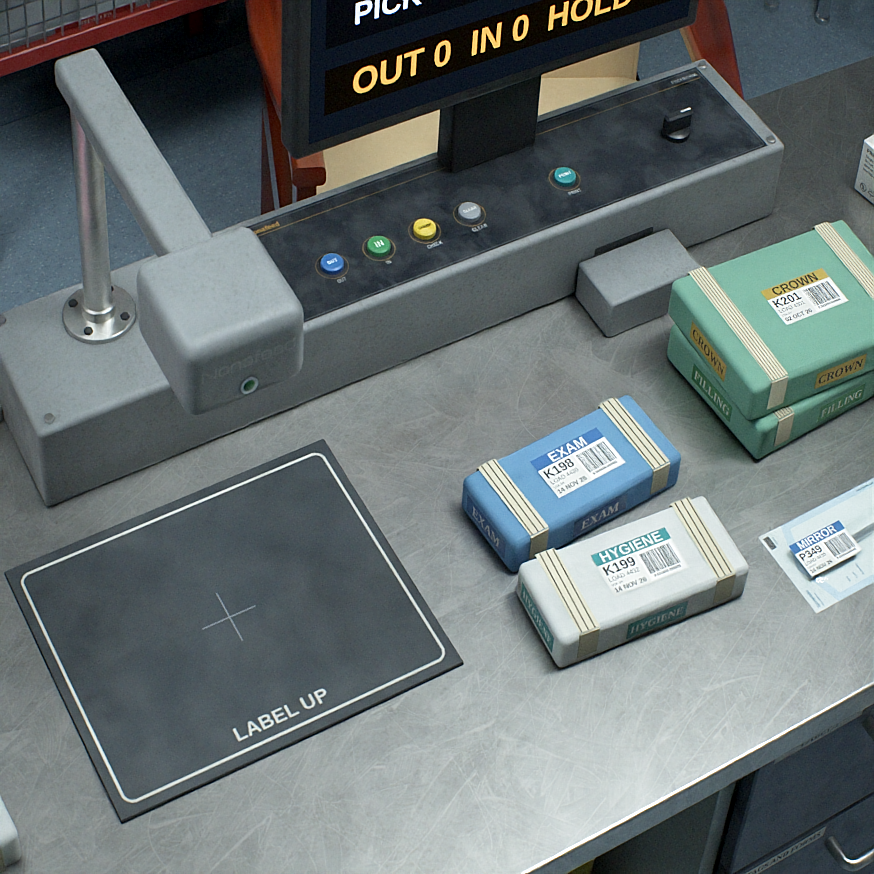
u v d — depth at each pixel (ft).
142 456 5.858
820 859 6.204
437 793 5.237
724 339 6.004
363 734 5.344
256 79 11.974
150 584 5.610
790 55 12.458
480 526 5.785
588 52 6.320
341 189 6.315
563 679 5.498
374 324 6.055
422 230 6.183
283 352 4.781
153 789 5.174
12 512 5.764
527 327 6.374
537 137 6.534
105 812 5.134
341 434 6.035
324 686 5.422
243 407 5.966
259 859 5.075
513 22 6.062
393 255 6.129
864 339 6.041
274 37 8.636
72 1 10.172
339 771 5.264
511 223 6.254
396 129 9.196
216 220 11.141
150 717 5.320
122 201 11.205
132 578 5.619
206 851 5.079
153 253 10.942
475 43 6.032
